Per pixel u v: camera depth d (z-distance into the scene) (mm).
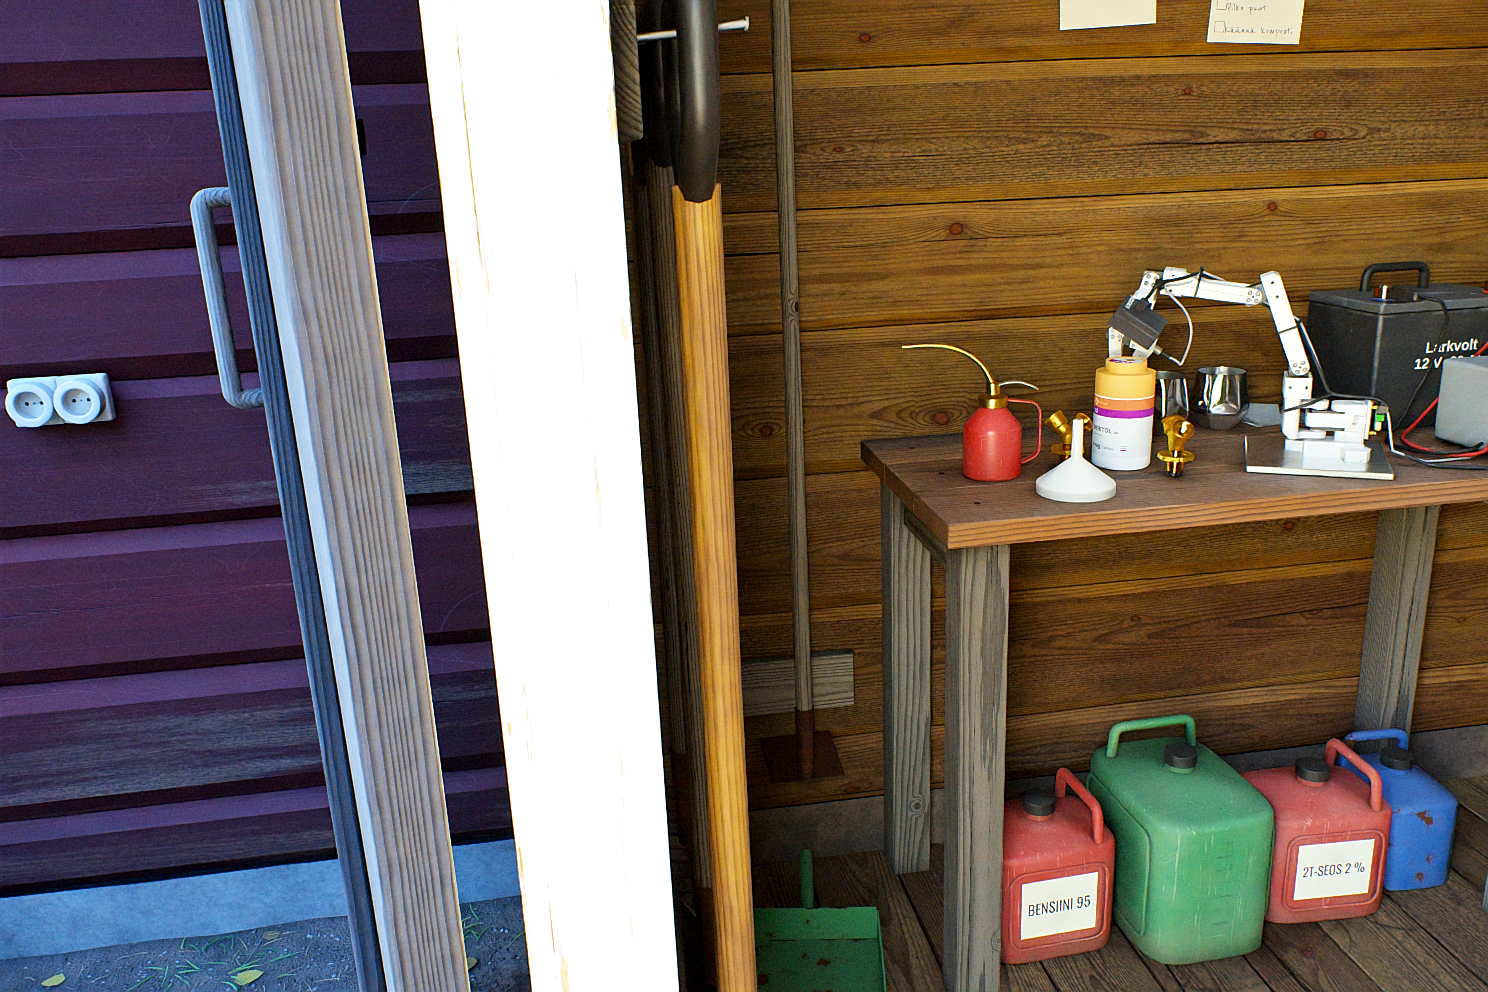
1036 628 1999
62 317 1640
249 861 1924
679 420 1047
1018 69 1738
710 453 783
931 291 1807
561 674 620
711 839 877
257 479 1739
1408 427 1730
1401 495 1499
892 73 1714
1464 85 1838
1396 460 1604
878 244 1775
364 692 591
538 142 544
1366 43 1801
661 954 664
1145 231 1829
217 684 1826
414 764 611
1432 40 1814
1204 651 2060
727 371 779
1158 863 1717
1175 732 2097
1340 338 1803
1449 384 1652
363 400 555
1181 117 1788
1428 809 1858
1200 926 1735
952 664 1554
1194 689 2082
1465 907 1857
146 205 1615
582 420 584
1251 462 1592
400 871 623
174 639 1790
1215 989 1704
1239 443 1729
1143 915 1753
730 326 1778
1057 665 2025
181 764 1845
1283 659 2088
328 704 852
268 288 883
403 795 613
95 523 1730
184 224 1628
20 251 1624
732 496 804
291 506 864
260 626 1804
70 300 1635
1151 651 2044
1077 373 1880
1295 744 2151
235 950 1892
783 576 1905
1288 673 2098
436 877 632
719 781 856
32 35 1538
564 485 592
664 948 663
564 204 554
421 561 1812
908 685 1906
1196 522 1468
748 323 1780
